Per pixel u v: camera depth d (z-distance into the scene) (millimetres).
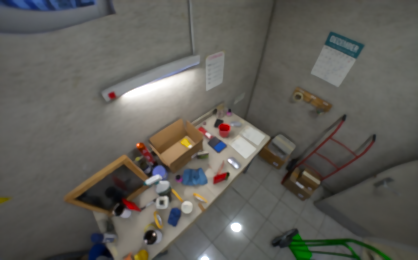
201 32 768
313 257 1218
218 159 1085
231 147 1160
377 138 976
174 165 932
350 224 1298
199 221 1530
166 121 1009
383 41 665
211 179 979
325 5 787
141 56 614
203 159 1083
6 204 460
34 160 459
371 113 938
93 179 564
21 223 540
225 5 753
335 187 1628
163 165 1041
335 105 1175
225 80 1252
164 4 532
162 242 715
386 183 798
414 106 704
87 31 396
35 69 337
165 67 697
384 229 999
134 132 848
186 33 706
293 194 1728
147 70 675
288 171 1940
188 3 602
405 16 585
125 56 560
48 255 776
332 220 1466
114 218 777
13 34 284
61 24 358
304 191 1552
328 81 1113
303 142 1697
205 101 1220
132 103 726
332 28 852
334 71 1027
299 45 1132
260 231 1456
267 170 1962
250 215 1575
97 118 621
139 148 790
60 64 387
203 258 1281
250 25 1031
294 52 1203
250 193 1750
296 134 1717
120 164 643
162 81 787
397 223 889
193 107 1146
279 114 1753
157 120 937
